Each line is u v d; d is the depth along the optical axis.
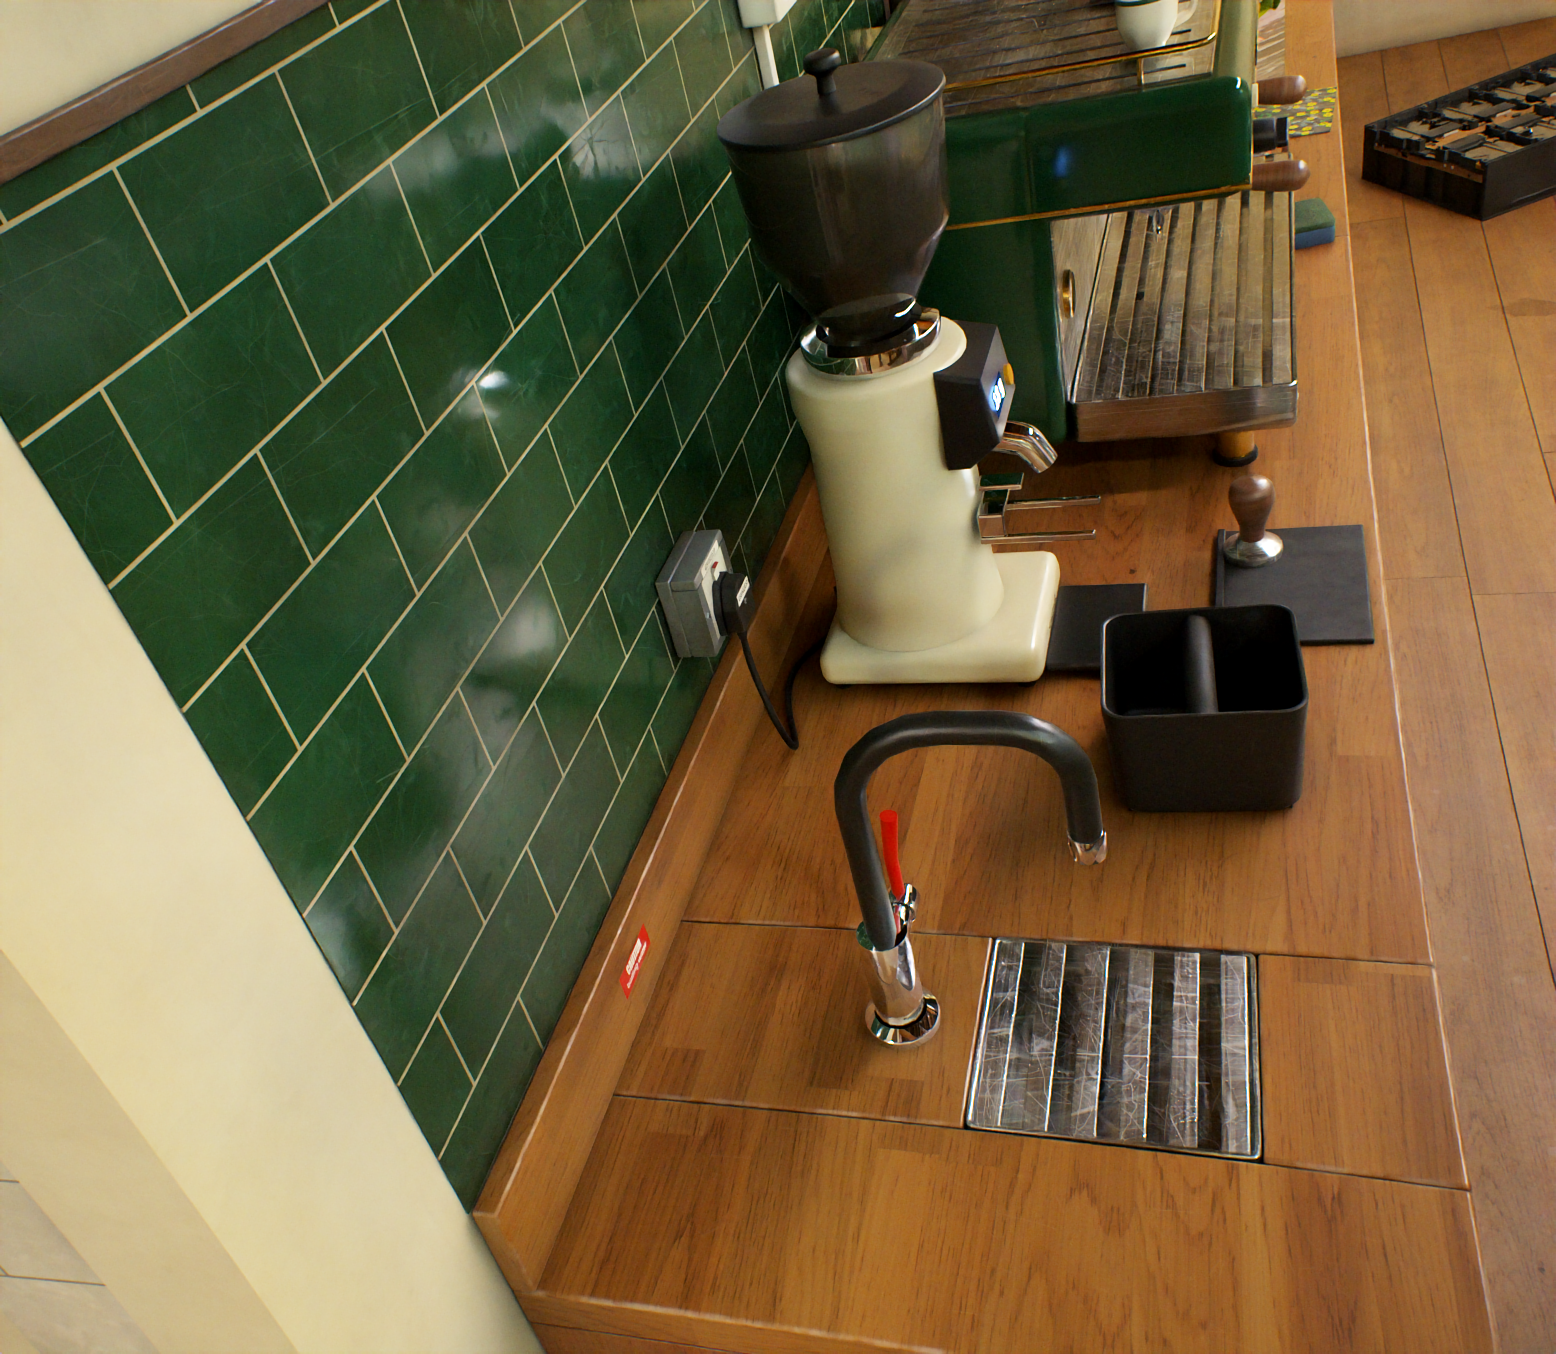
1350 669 1.354
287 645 0.806
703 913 1.279
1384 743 1.269
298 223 0.827
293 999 0.810
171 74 0.732
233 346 0.772
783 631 1.561
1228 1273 0.931
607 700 1.188
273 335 0.802
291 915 0.809
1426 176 4.207
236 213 0.779
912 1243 0.989
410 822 0.915
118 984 0.694
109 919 0.688
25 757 0.646
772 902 1.271
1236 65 1.429
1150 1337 0.910
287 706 0.805
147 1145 0.714
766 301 1.590
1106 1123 1.063
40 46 0.669
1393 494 3.121
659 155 1.316
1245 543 1.506
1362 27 5.265
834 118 1.155
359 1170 0.867
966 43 1.694
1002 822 1.289
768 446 1.588
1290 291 1.805
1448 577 2.860
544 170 1.106
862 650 1.461
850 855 1.025
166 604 0.722
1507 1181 1.888
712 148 1.443
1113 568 1.565
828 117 1.158
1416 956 1.089
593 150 1.187
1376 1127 0.988
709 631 1.299
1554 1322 1.752
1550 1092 1.971
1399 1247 0.924
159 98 0.725
